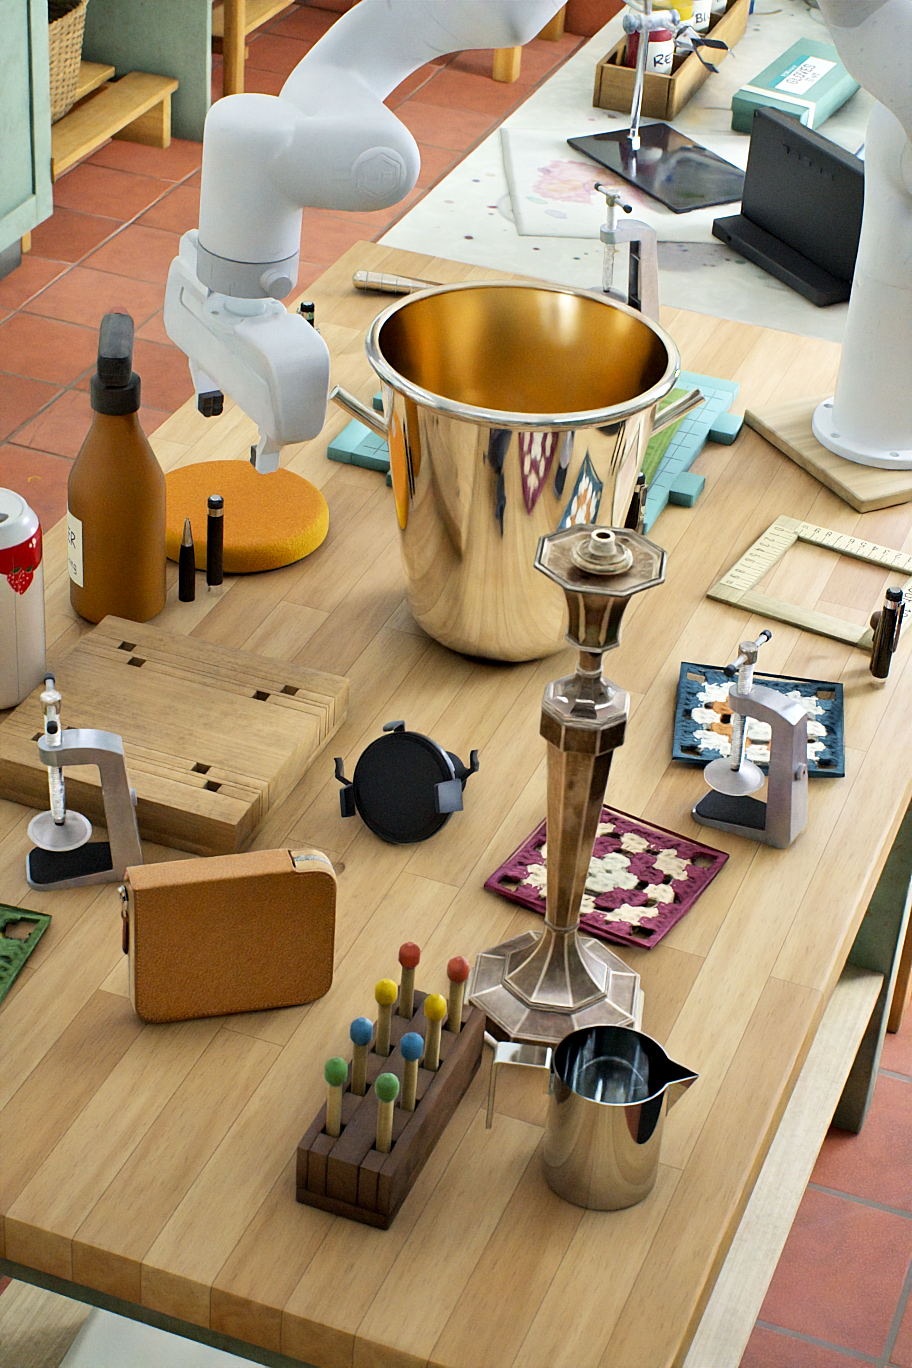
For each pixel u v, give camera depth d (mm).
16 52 4089
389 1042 1457
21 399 3990
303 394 1862
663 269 2541
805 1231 2600
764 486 2137
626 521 1988
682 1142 1474
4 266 4338
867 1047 2658
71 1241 1383
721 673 1881
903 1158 2698
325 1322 1344
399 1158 1388
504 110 5159
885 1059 2827
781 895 1674
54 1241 1387
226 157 1814
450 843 1698
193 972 1511
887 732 1841
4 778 1696
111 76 4886
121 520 1840
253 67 5272
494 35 1847
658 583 1371
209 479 2035
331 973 1541
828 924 1651
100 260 4437
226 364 1922
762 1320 2496
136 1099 1474
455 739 1799
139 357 4138
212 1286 1360
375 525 2042
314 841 1690
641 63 2747
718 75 3015
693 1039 1549
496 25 1829
